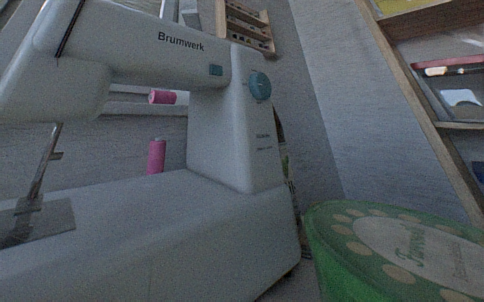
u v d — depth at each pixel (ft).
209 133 0.887
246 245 0.566
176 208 0.557
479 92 2.438
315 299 0.568
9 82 0.438
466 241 0.521
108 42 0.600
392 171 2.799
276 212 0.682
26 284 0.318
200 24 1.670
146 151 1.558
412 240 0.520
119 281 0.375
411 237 0.533
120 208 0.549
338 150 3.373
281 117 2.899
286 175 0.982
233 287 0.499
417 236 0.538
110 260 0.385
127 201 0.592
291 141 2.812
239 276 0.519
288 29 4.473
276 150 0.836
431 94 2.744
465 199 1.628
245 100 0.842
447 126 1.832
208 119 0.924
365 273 0.407
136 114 1.516
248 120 0.803
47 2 0.563
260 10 3.950
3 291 0.303
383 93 3.151
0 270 0.330
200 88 0.947
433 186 2.481
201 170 0.851
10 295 0.303
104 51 0.581
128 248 0.411
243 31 3.026
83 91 0.516
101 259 0.379
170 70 0.708
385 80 3.183
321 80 3.968
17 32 1.712
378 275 0.402
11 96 0.428
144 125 1.629
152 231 0.456
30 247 0.386
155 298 0.399
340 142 3.387
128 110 1.487
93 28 0.588
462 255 0.467
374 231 0.556
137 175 1.452
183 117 1.886
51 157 0.531
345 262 0.432
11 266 0.339
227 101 0.863
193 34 0.851
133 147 1.511
